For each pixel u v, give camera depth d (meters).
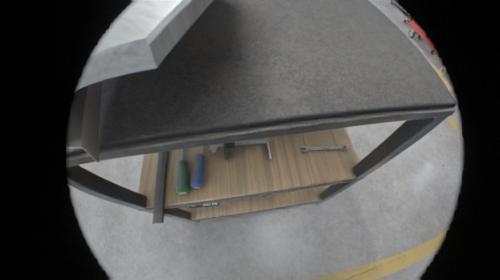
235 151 0.543
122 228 0.859
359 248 0.825
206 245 0.837
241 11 0.304
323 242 0.843
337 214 0.902
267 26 0.278
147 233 0.854
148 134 0.184
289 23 0.283
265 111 0.197
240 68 0.229
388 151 0.361
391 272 0.764
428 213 0.885
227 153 0.540
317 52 0.245
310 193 0.833
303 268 0.792
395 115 0.212
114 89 0.218
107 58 0.084
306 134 0.570
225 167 0.519
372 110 0.202
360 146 1.081
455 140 1.107
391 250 0.812
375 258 0.800
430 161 1.032
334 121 0.206
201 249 0.829
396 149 0.338
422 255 0.784
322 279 0.768
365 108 0.200
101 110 0.201
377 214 0.897
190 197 0.480
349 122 0.210
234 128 0.195
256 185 0.495
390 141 0.352
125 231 0.853
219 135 0.197
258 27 0.276
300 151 0.542
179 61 0.238
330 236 0.855
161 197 0.469
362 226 0.872
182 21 0.100
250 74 0.223
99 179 0.315
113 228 0.856
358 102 0.203
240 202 0.815
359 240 0.842
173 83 0.218
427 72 0.236
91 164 1.026
